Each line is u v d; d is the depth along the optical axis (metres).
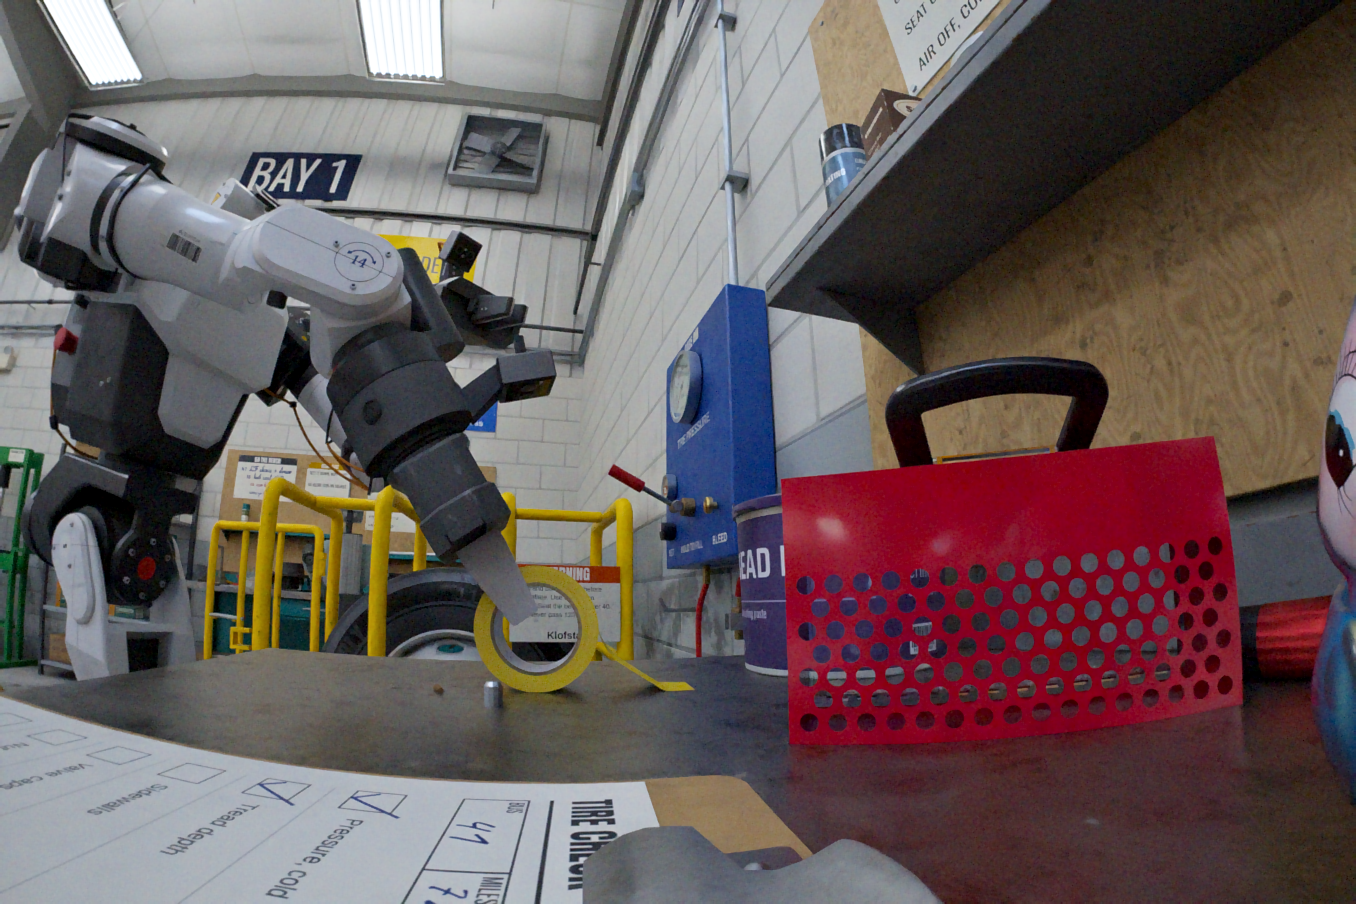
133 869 0.055
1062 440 0.222
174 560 0.550
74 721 0.109
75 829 0.057
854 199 0.448
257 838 0.084
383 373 0.318
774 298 0.602
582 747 0.212
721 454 1.031
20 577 2.395
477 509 0.311
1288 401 0.241
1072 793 0.123
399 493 1.668
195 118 3.947
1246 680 0.186
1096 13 0.231
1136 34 0.237
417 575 1.791
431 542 0.307
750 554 0.450
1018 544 0.204
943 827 0.119
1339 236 0.198
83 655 0.385
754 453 0.999
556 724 0.251
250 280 0.281
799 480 0.239
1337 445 0.055
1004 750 0.174
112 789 0.080
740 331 1.051
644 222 2.503
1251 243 0.258
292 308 0.778
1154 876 0.073
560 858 0.103
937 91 0.338
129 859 0.058
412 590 1.758
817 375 0.887
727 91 1.311
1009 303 0.482
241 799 0.101
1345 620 0.052
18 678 1.991
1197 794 0.100
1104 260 0.378
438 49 3.448
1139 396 0.351
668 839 0.098
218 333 0.539
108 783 0.082
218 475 3.546
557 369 4.796
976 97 0.316
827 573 0.226
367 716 0.228
